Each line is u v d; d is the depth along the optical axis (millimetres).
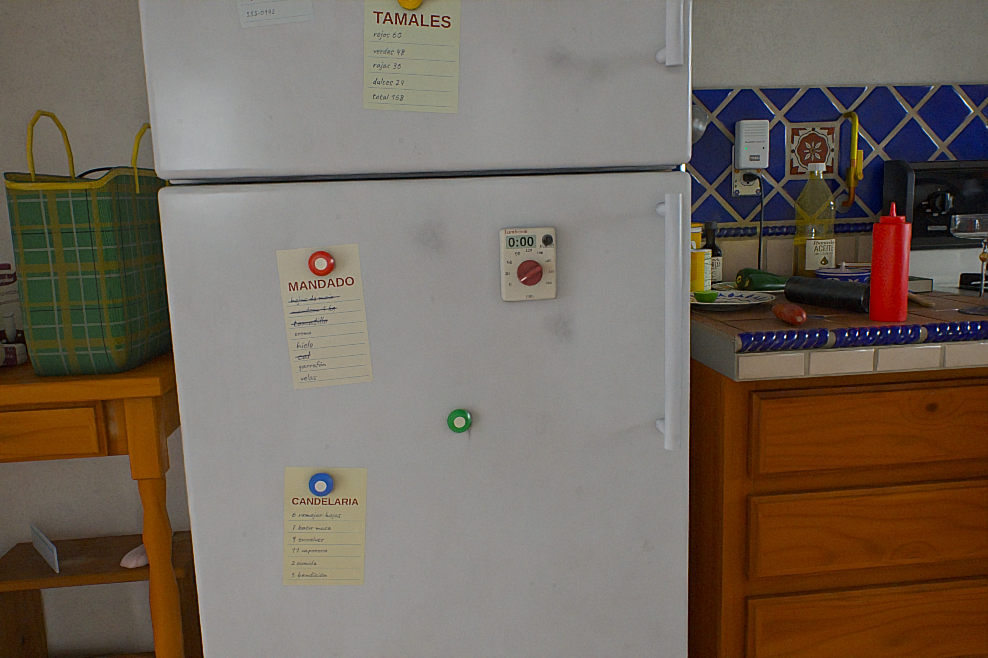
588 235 1074
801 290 1479
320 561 1104
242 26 984
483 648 1152
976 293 1630
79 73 1641
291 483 1082
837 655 1340
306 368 1059
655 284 1095
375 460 1090
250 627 1108
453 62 1019
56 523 1781
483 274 1066
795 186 1841
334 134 1016
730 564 1314
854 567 1317
